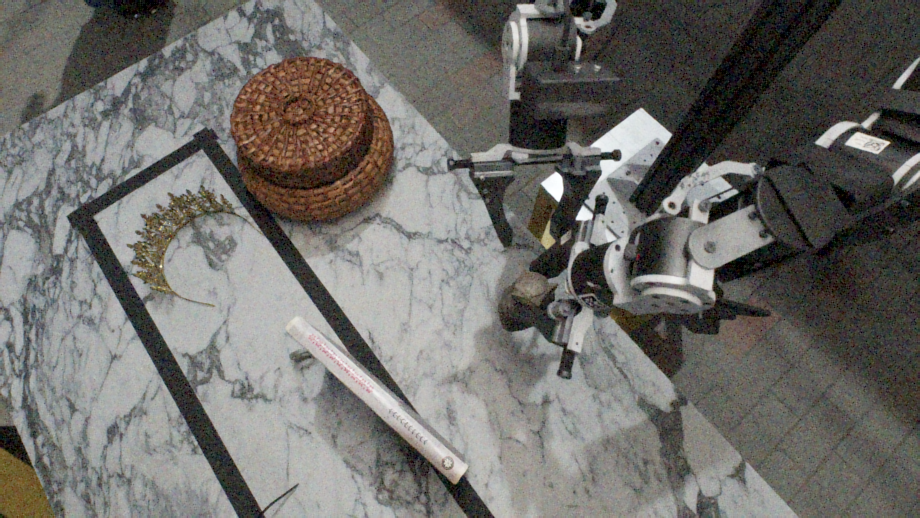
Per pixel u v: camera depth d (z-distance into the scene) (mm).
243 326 766
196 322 769
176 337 761
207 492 682
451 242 811
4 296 790
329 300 778
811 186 361
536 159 479
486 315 765
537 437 700
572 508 667
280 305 777
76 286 794
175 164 874
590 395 720
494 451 694
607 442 696
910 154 397
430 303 774
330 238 817
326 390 728
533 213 1243
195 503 677
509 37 447
